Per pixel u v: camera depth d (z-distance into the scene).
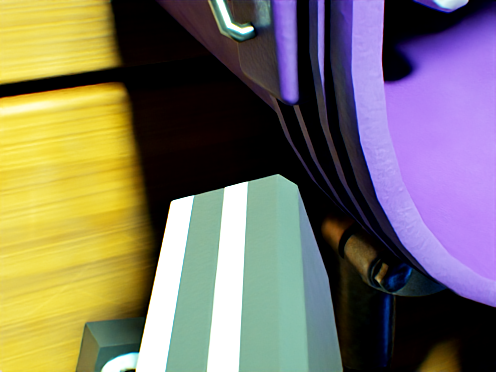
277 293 0.081
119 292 0.367
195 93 0.340
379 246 0.297
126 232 0.354
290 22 0.149
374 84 0.143
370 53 0.140
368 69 0.141
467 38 0.314
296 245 0.090
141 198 0.350
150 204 0.354
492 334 0.534
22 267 0.336
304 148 0.183
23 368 0.360
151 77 0.334
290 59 0.153
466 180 0.252
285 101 0.159
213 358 0.075
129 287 0.368
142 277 0.370
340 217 0.315
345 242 0.312
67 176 0.328
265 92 0.214
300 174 0.389
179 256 0.092
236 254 0.089
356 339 0.378
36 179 0.322
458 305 0.501
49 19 0.295
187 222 0.099
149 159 0.343
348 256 0.306
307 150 0.183
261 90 0.218
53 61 0.303
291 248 0.089
